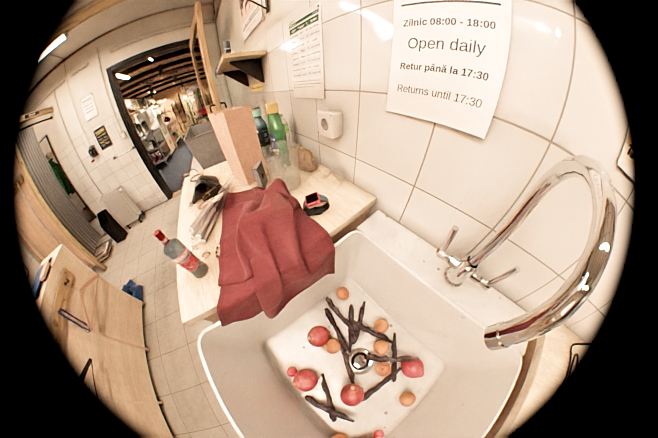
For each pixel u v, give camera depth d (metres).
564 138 0.076
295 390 0.263
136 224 1.440
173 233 1.378
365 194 0.481
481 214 0.232
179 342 0.577
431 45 0.184
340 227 0.395
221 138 0.479
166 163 2.911
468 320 0.198
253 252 0.304
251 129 0.483
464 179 0.243
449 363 0.248
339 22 0.287
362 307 0.465
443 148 0.256
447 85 0.199
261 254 0.297
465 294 0.238
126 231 1.274
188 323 0.194
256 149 0.528
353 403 0.202
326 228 0.381
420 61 0.213
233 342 0.270
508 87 0.126
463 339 0.210
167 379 0.326
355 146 0.451
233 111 0.408
